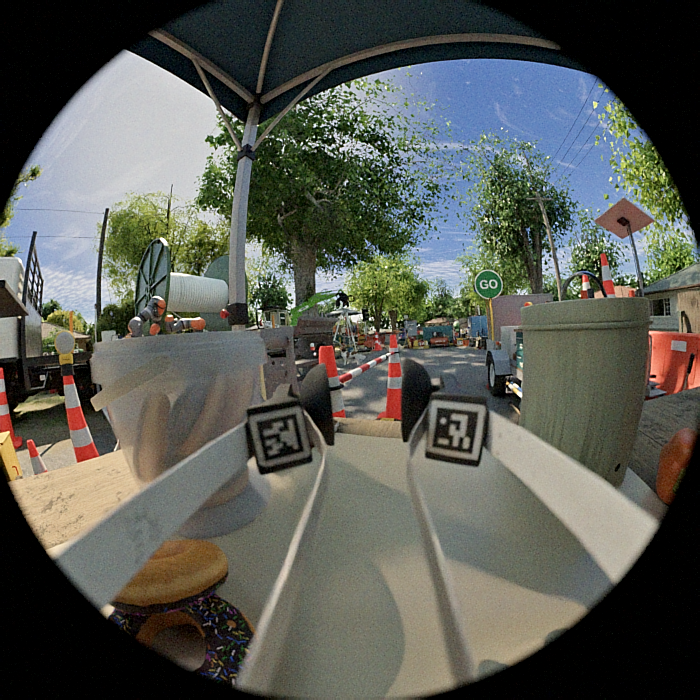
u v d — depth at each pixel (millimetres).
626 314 97
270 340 1604
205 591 59
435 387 95
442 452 65
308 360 2115
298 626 68
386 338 16039
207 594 58
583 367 132
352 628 68
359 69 494
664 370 728
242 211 662
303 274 13023
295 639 58
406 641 53
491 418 57
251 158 662
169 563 59
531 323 194
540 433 173
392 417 2144
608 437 106
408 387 86
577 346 137
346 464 295
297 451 71
